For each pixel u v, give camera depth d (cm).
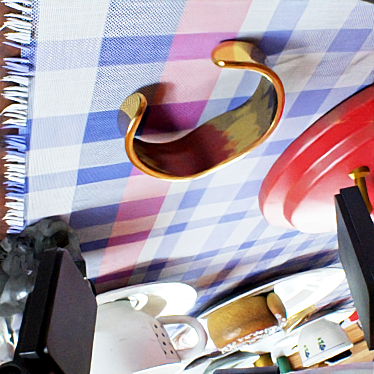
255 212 33.9
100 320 35.7
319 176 27.2
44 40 15.8
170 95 20.4
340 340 74.8
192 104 21.5
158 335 35.7
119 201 26.3
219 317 50.1
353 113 24.9
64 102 18.6
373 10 20.2
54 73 17.2
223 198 30.3
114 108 19.9
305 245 44.8
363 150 25.9
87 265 31.7
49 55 16.4
